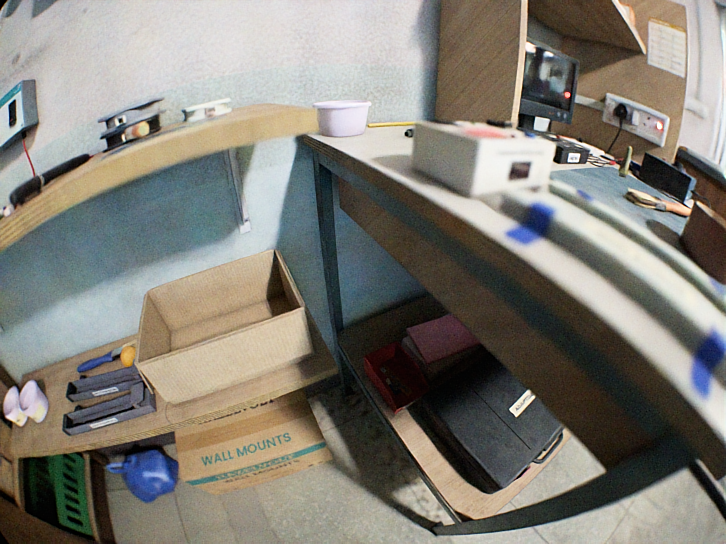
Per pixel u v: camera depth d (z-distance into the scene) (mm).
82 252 304
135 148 147
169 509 474
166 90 275
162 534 395
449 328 675
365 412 843
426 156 226
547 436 407
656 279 100
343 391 888
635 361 89
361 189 322
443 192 208
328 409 847
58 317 305
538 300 139
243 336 337
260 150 413
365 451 735
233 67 312
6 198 146
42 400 223
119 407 301
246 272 477
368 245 647
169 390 304
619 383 107
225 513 522
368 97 450
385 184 249
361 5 335
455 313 286
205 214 418
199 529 455
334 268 606
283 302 527
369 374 603
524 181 216
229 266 453
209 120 201
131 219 343
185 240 420
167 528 419
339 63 388
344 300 705
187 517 474
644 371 84
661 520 303
